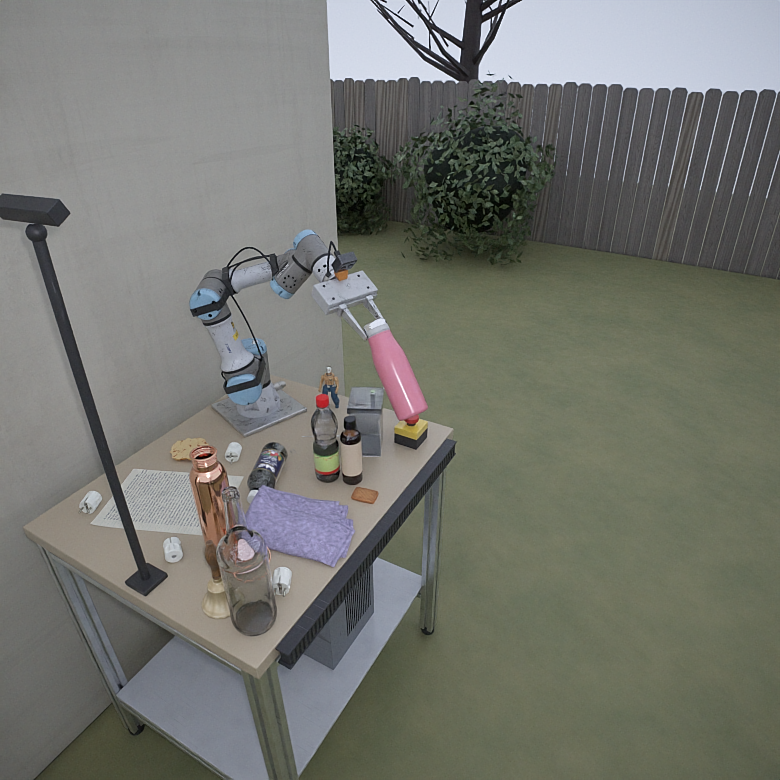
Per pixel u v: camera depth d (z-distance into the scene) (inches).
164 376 65.36
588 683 73.04
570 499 104.31
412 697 71.71
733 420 126.75
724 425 125.02
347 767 64.25
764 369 147.85
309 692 62.59
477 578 88.53
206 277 55.72
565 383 141.49
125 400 61.35
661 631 79.66
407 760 64.93
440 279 207.66
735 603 83.52
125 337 59.32
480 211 224.12
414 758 65.13
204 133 61.36
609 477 109.71
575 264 223.27
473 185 192.89
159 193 58.39
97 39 48.32
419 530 97.69
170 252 61.62
